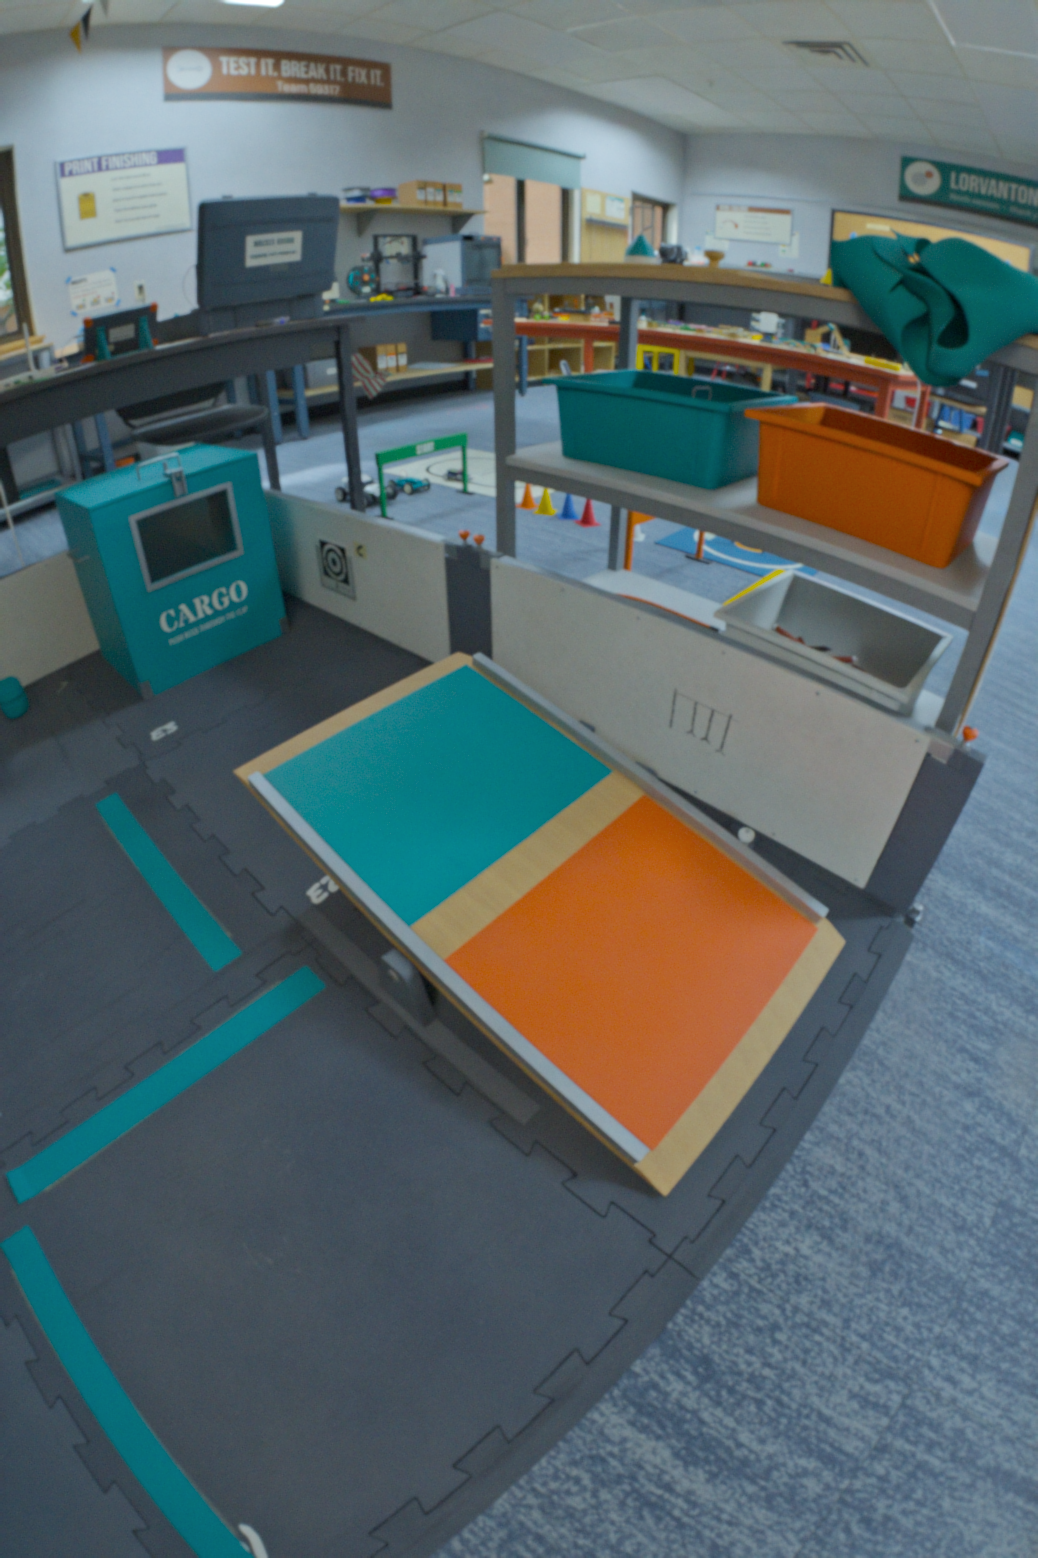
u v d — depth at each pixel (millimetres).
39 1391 433
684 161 5174
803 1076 746
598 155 4491
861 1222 605
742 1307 552
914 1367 466
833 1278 562
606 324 2528
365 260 3511
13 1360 452
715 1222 621
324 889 997
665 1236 614
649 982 807
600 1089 710
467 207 4049
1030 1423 374
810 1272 571
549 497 2303
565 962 813
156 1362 488
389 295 3623
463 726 1063
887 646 1179
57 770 1232
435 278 3880
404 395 4653
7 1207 591
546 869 903
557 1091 692
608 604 1076
